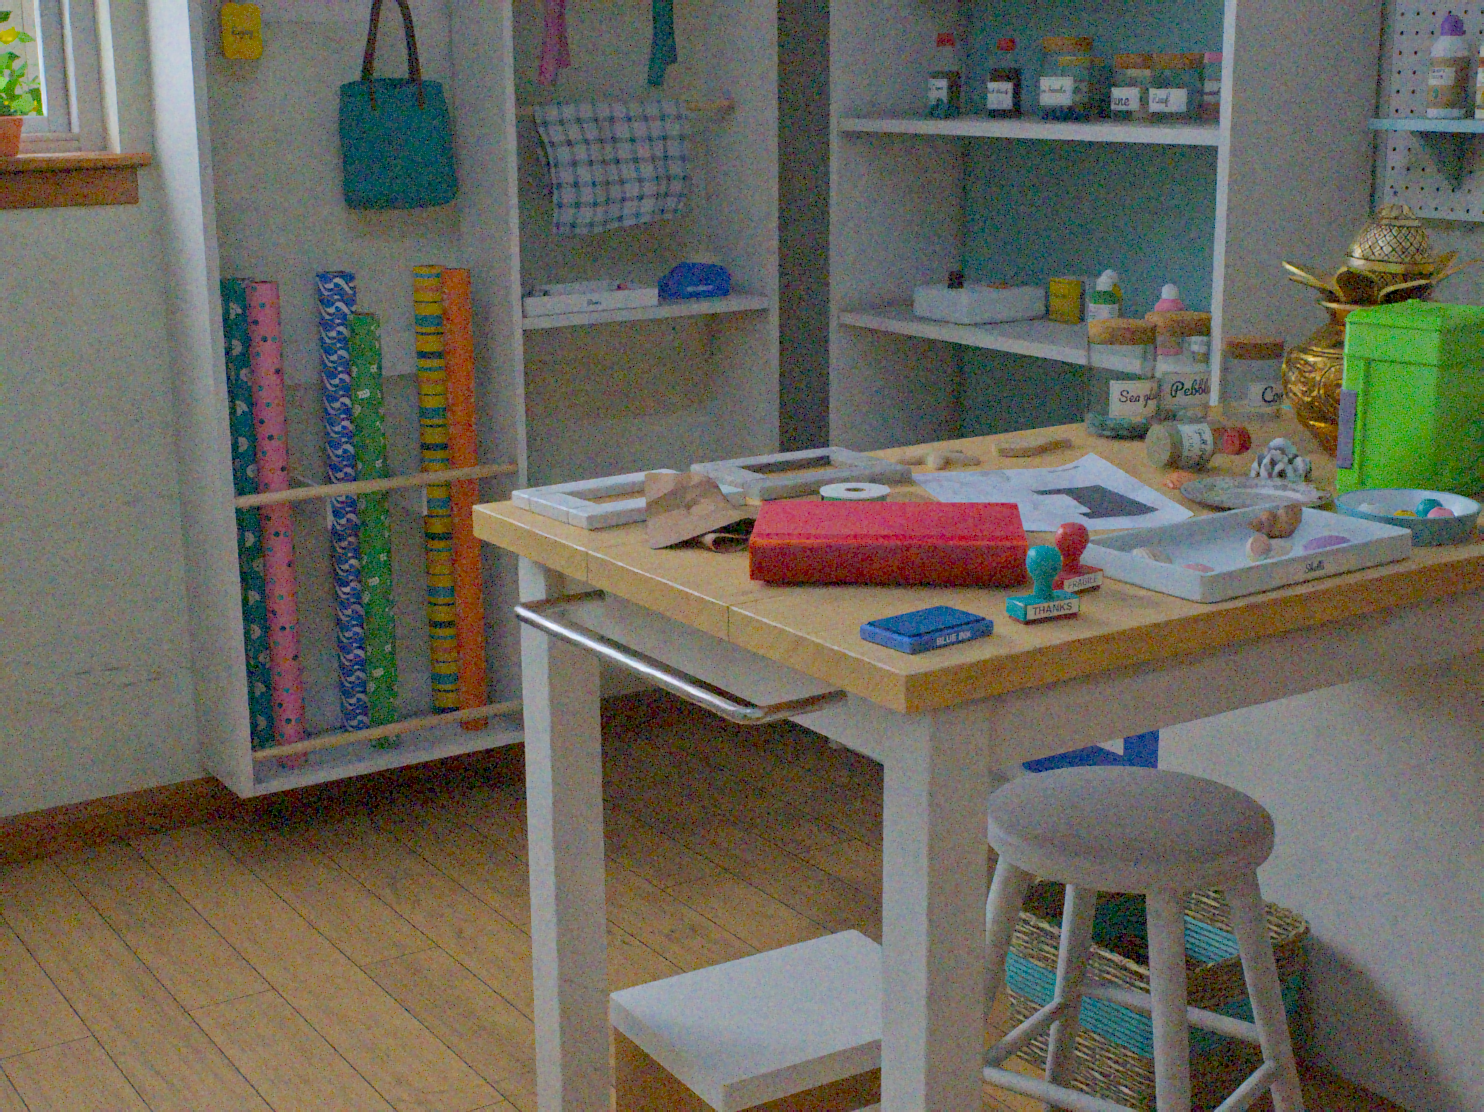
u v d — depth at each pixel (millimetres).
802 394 3853
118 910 3014
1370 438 2063
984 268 3582
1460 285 2791
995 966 2109
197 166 2956
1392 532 1852
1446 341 1997
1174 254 3198
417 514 3467
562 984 2180
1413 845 2351
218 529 3096
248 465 3196
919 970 1621
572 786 2140
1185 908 2609
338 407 3261
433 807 3416
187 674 3299
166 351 3181
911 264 3570
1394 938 2393
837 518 1844
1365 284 2198
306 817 3377
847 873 3124
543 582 2079
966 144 3577
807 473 2166
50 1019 2673
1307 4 2741
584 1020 2205
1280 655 1798
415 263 3379
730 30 3519
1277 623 1729
